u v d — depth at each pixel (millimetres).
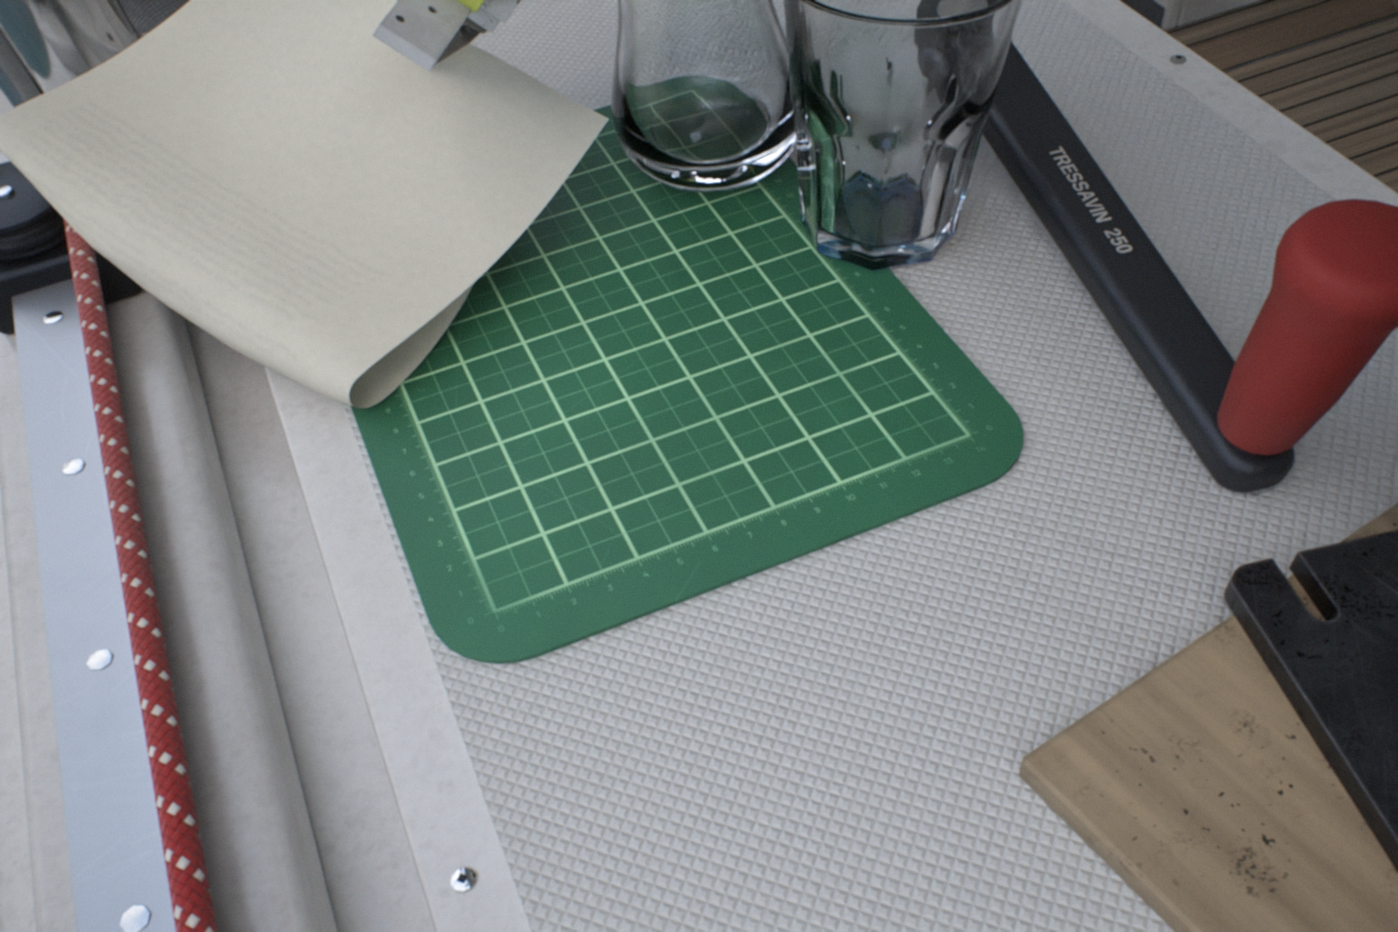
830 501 425
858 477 431
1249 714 348
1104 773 341
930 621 393
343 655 457
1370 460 419
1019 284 492
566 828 359
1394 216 322
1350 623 354
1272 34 2014
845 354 471
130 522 409
